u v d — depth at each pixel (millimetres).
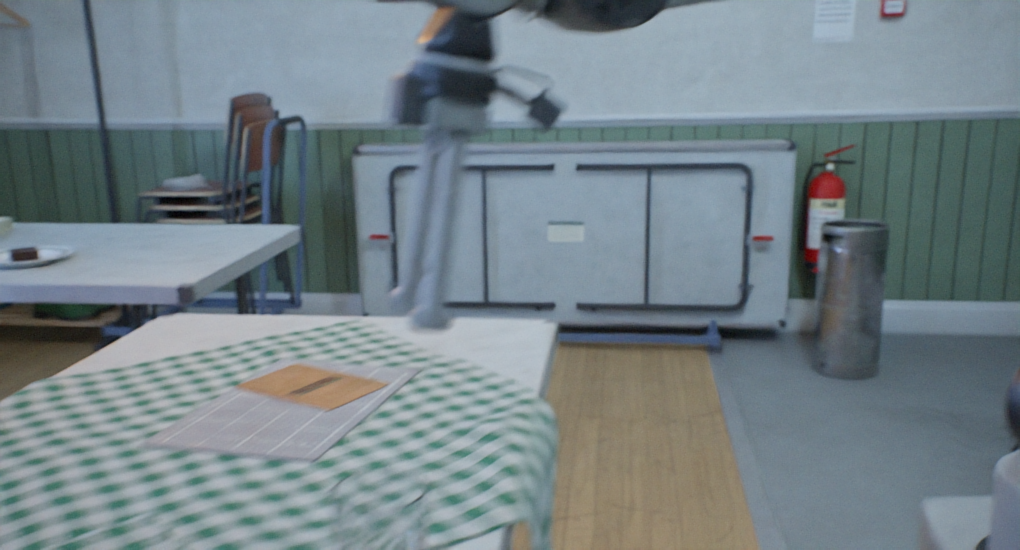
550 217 4153
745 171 3968
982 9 3954
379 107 4351
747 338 4235
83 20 4433
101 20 4422
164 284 2134
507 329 1735
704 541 2509
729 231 4070
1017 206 4104
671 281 4151
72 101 4529
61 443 1264
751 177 3968
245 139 3821
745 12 4063
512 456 1171
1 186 4665
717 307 4110
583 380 3734
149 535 1012
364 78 4329
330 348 1641
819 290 3718
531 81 4238
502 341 1664
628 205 4099
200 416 1336
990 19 3959
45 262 2349
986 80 4012
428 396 1402
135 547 990
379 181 4213
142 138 4521
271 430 1280
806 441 3129
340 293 4575
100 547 993
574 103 4237
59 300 2164
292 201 4500
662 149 4027
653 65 4158
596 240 4151
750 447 3082
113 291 2143
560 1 718
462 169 724
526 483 1124
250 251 2477
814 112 4097
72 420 1344
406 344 1653
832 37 4041
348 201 4465
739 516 2639
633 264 4155
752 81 4122
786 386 3632
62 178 4617
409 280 787
